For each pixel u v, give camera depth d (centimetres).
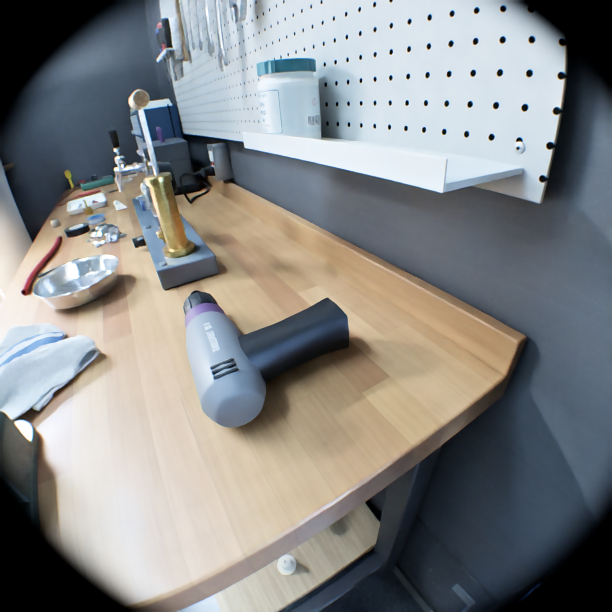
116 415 31.3
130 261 64.0
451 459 48.9
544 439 32.6
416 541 69.9
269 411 31.1
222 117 79.4
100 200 114.3
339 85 38.6
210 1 61.8
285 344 31.8
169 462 26.8
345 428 29.0
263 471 25.9
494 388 32.0
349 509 25.9
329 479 25.1
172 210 50.9
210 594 20.7
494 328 32.0
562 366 28.5
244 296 49.6
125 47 139.0
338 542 75.5
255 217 82.0
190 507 23.5
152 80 153.5
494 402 34.8
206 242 69.6
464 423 31.8
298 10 39.3
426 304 39.4
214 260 54.8
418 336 39.2
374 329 40.8
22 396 31.4
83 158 153.1
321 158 30.1
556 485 32.5
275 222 72.9
